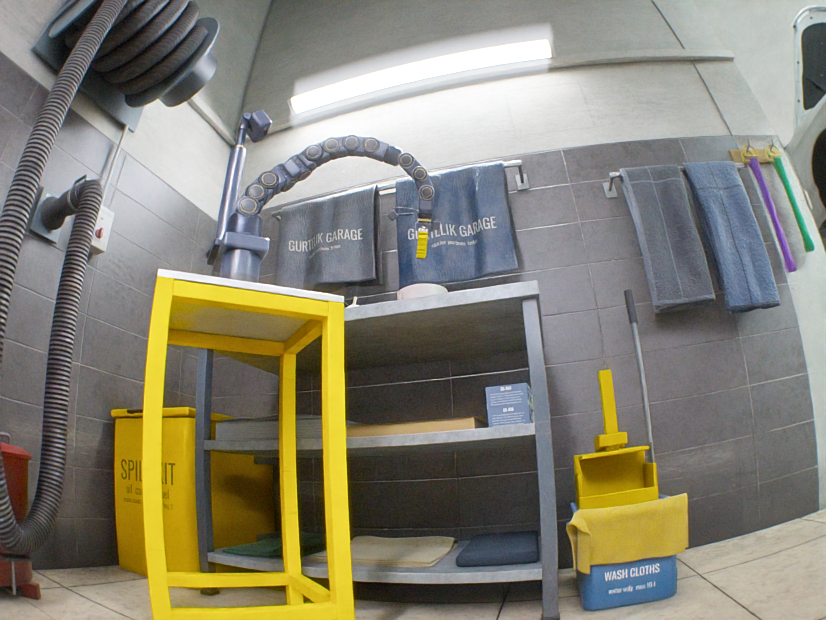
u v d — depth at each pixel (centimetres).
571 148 196.2
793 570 76.5
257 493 172.3
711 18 318.2
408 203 191.1
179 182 213.5
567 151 196.3
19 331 117.9
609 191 184.8
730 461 141.4
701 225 160.8
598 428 161.6
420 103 229.0
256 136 139.0
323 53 266.7
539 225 190.4
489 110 215.6
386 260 206.3
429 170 213.7
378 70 246.2
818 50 211.6
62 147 137.0
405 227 187.6
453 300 124.3
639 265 173.3
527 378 174.8
